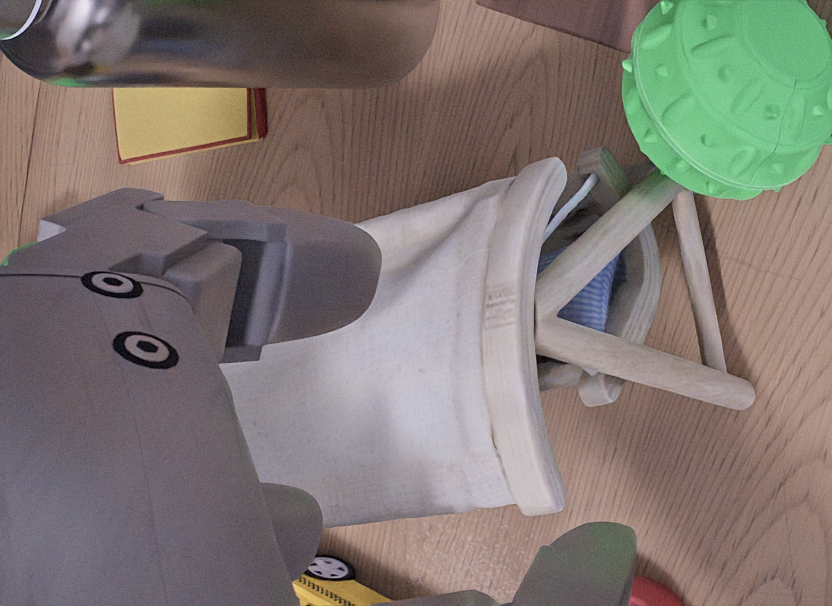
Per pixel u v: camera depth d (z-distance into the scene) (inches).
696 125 16.89
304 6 19.37
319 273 9.76
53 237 7.84
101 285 6.89
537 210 15.53
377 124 23.20
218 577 5.49
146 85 18.48
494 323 14.94
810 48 16.81
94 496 5.49
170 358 6.42
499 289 15.04
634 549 8.47
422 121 22.67
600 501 21.55
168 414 6.04
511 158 21.76
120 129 26.30
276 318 9.62
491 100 21.85
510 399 14.71
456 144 22.33
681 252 19.26
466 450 15.10
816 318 19.16
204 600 5.37
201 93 24.84
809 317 19.22
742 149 16.85
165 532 5.52
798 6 17.01
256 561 5.69
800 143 16.89
